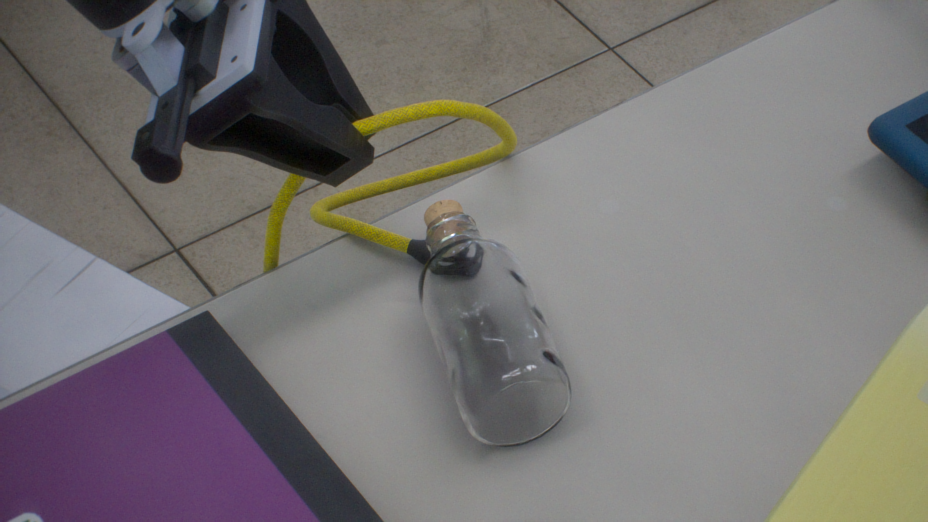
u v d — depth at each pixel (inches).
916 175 31.87
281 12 28.49
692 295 31.05
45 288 48.12
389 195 77.04
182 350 29.21
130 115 79.46
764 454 29.06
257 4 27.16
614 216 32.12
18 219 49.58
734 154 33.15
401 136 79.21
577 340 30.37
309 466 27.91
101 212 75.92
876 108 34.01
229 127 27.68
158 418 28.37
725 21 84.48
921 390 27.64
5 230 49.32
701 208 32.30
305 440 28.21
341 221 31.61
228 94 26.48
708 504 28.43
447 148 78.85
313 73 29.06
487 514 28.19
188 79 26.34
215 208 76.26
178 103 25.85
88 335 47.20
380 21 83.72
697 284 31.21
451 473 28.64
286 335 30.23
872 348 30.47
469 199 32.25
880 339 30.59
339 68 29.28
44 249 48.95
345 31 83.22
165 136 25.25
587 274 31.27
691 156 33.09
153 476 27.70
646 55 82.88
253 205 76.43
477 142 79.13
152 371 28.93
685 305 30.91
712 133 33.47
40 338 47.08
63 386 28.69
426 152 78.66
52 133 78.64
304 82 29.13
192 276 73.95
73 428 28.20
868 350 30.44
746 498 28.53
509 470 28.71
